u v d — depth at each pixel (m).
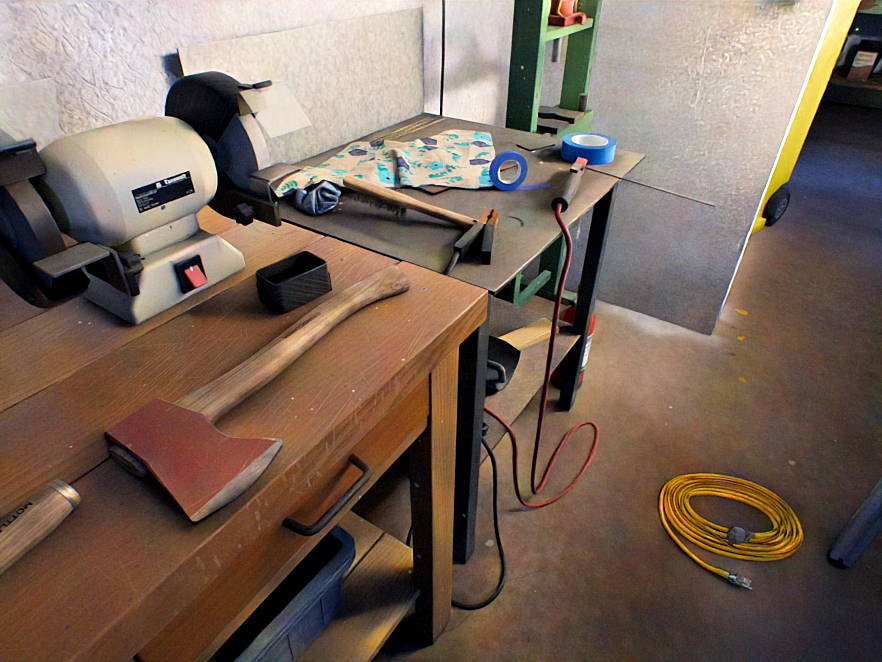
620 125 1.866
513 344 1.494
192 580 0.415
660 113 1.779
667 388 1.824
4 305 0.665
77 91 0.856
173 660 0.485
